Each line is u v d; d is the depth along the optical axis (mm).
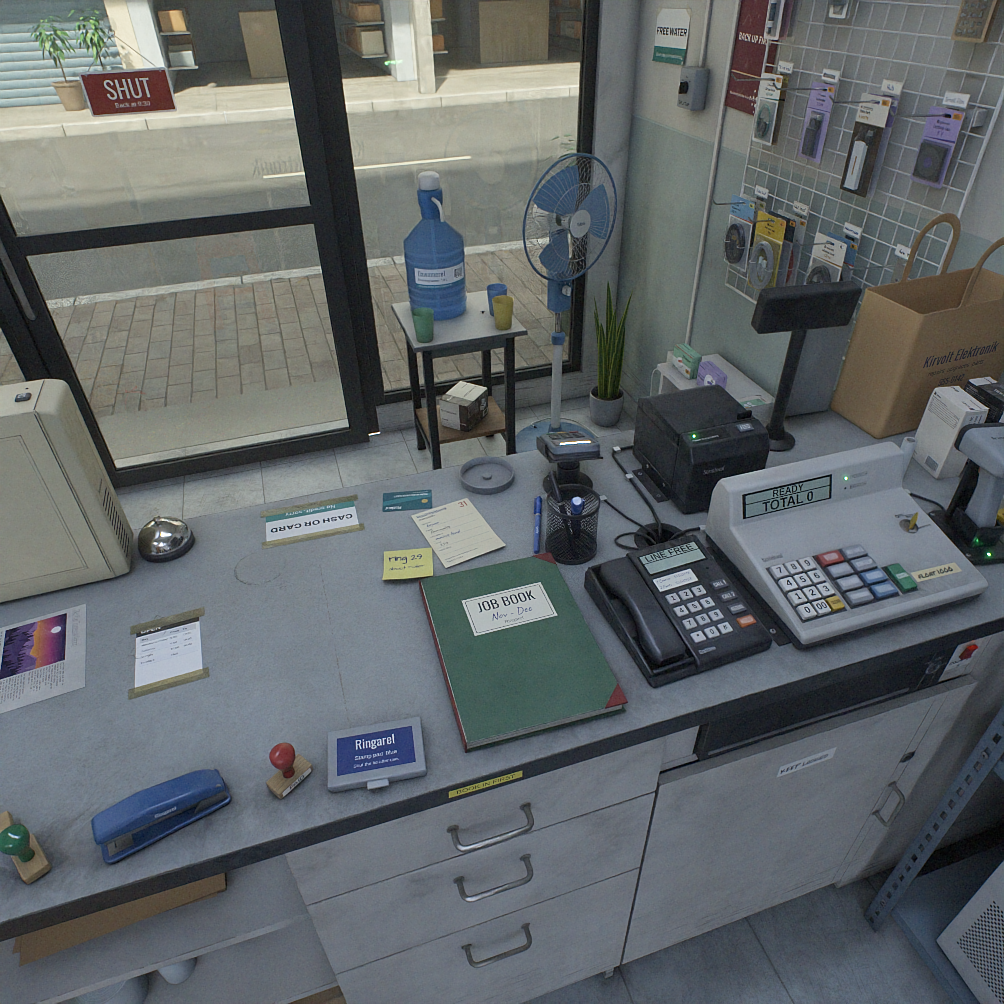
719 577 1024
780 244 1857
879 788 1258
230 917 958
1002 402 1203
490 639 966
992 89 1370
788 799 1162
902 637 979
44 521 1010
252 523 1207
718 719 945
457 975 1164
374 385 3009
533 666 928
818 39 1747
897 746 1173
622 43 2508
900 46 1538
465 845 870
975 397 1252
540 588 1040
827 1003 1411
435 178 2315
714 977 1451
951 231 1477
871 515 1083
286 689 932
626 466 1315
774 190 2006
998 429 1068
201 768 844
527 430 3066
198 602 1062
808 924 1525
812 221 1892
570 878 1081
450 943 1084
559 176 2286
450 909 1018
